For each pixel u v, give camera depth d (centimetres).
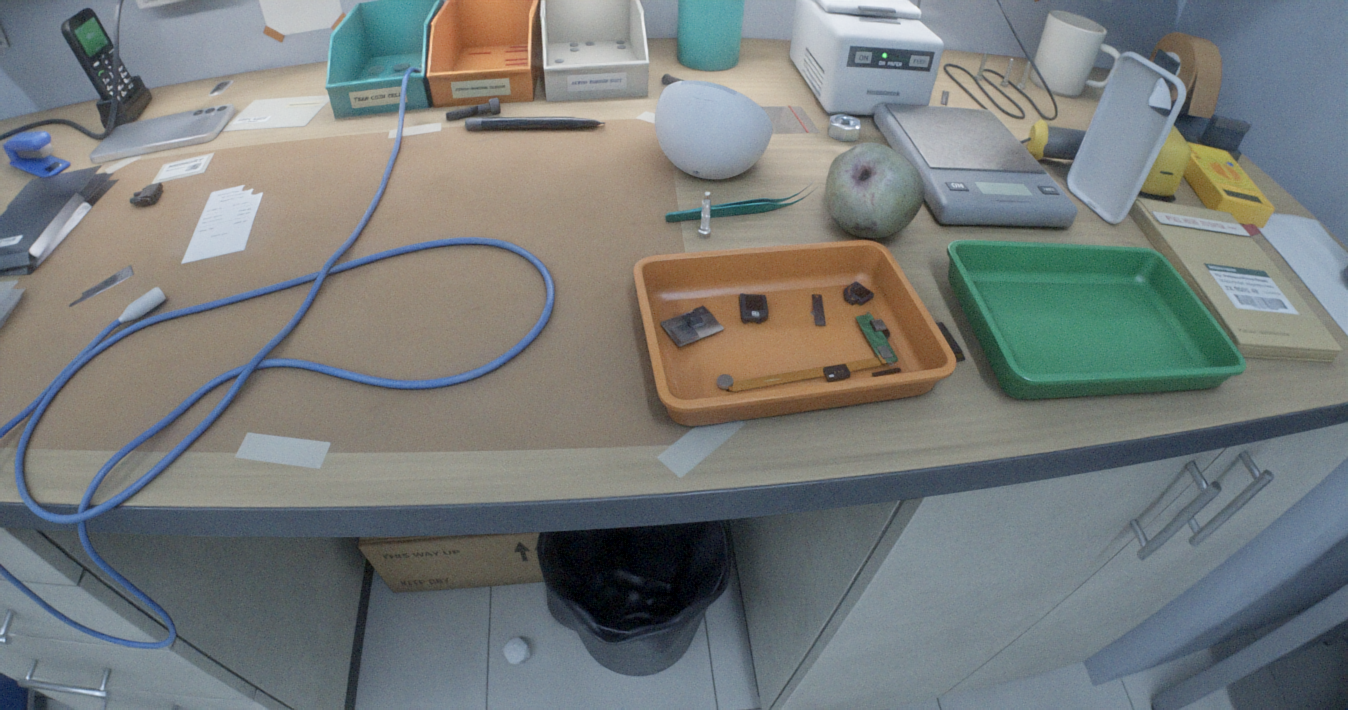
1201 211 53.1
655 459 34.7
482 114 62.2
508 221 49.3
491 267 45.4
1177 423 37.0
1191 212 52.8
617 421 36.4
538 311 42.3
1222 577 77.5
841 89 61.2
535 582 120.2
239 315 41.3
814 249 43.3
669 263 42.0
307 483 32.4
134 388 36.2
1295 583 81.7
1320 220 61.2
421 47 73.5
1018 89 73.1
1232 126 60.8
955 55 80.5
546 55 64.4
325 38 72.5
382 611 113.9
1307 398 38.7
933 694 96.1
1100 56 83.8
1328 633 93.8
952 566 53.6
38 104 69.4
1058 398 38.4
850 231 47.9
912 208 45.1
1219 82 63.5
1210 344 39.9
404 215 49.7
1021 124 66.5
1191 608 83.1
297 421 35.3
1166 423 37.0
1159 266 45.2
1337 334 44.2
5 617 47.1
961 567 54.1
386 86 60.8
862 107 62.8
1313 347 40.4
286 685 77.5
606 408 37.0
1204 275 46.1
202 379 37.1
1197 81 63.6
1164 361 40.6
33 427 33.0
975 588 59.1
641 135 59.3
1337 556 75.8
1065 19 72.8
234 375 37.1
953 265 43.1
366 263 45.5
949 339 41.2
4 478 30.4
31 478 30.7
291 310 41.8
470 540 105.3
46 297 42.2
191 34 68.4
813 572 69.6
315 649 88.2
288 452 33.7
